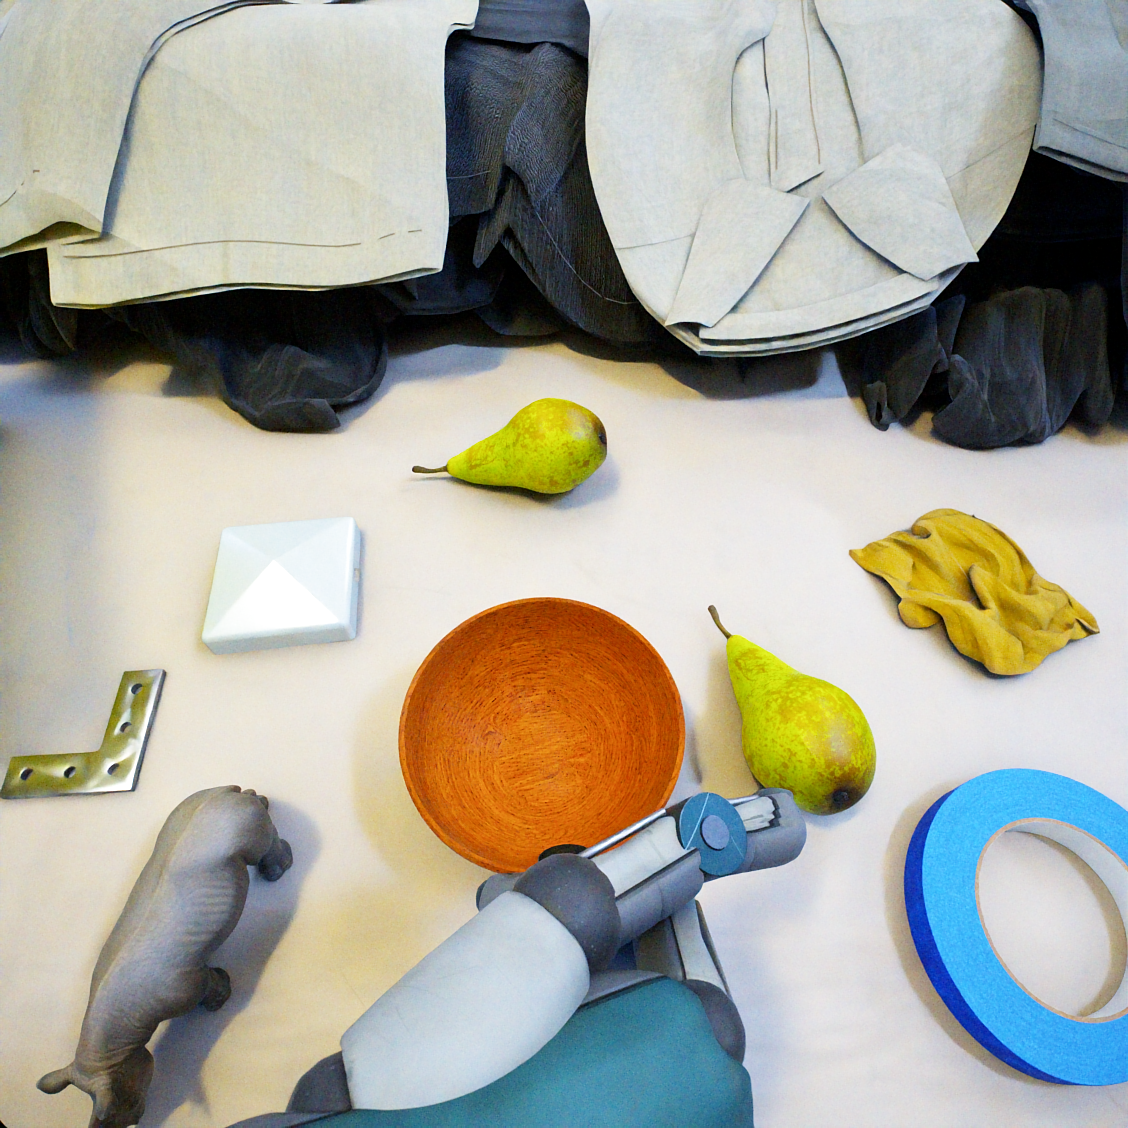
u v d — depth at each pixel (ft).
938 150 1.303
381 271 1.253
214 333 1.361
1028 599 1.213
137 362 1.526
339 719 1.075
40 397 1.451
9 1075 0.782
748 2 1.358
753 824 0.484
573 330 1.664
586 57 1.448
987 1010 0.838
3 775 0.999
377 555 1.258
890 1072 0.845
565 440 1.210
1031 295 1.421
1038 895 0.973
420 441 1.428
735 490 1.391
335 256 1.241
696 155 1.395
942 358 1.396
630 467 1.414
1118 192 1.334
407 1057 0.309
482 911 0.392
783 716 0.929
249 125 1.185
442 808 0.898
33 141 1.110
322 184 1.219
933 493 1.411
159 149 1.173
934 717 1.125
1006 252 1.496
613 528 1.320
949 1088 0.837
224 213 1.208
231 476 1.349
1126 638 1.230
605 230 1.497
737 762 1.066
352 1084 0.305
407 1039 0.316
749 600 1.239
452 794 0.939
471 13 1.461
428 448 1.418
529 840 0.923
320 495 1.332
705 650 1.176
